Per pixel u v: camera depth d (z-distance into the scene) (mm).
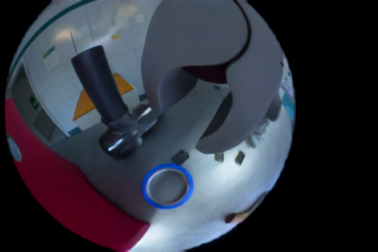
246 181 70
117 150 170
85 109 646
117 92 135
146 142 231
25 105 660
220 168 133
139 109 211
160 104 79
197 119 252
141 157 201
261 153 89
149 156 200
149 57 53
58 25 378
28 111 779
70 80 1054
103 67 100
